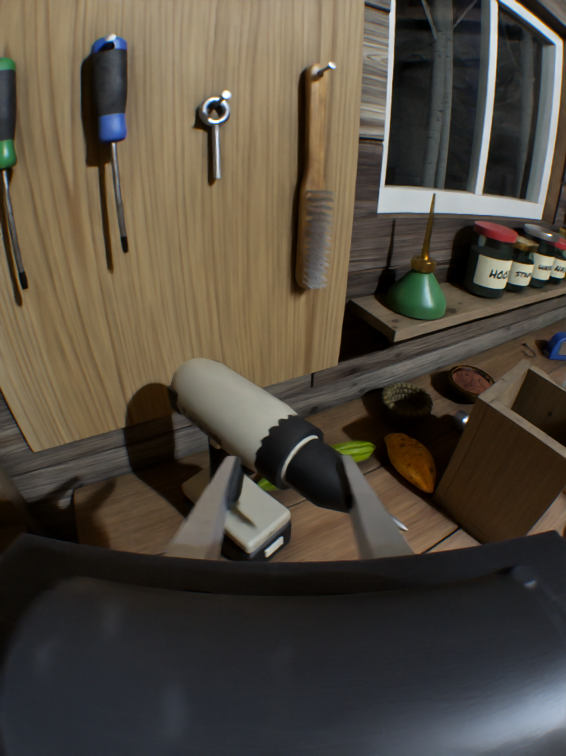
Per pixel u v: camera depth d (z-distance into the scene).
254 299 0.446
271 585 0.063
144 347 0.410
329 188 0.407
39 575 0.058
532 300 0.615
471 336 0.776
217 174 0.331
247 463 0.276
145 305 0.384
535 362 0.788
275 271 0.438
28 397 0.366
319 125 0.338
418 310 0.482
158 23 0.226
